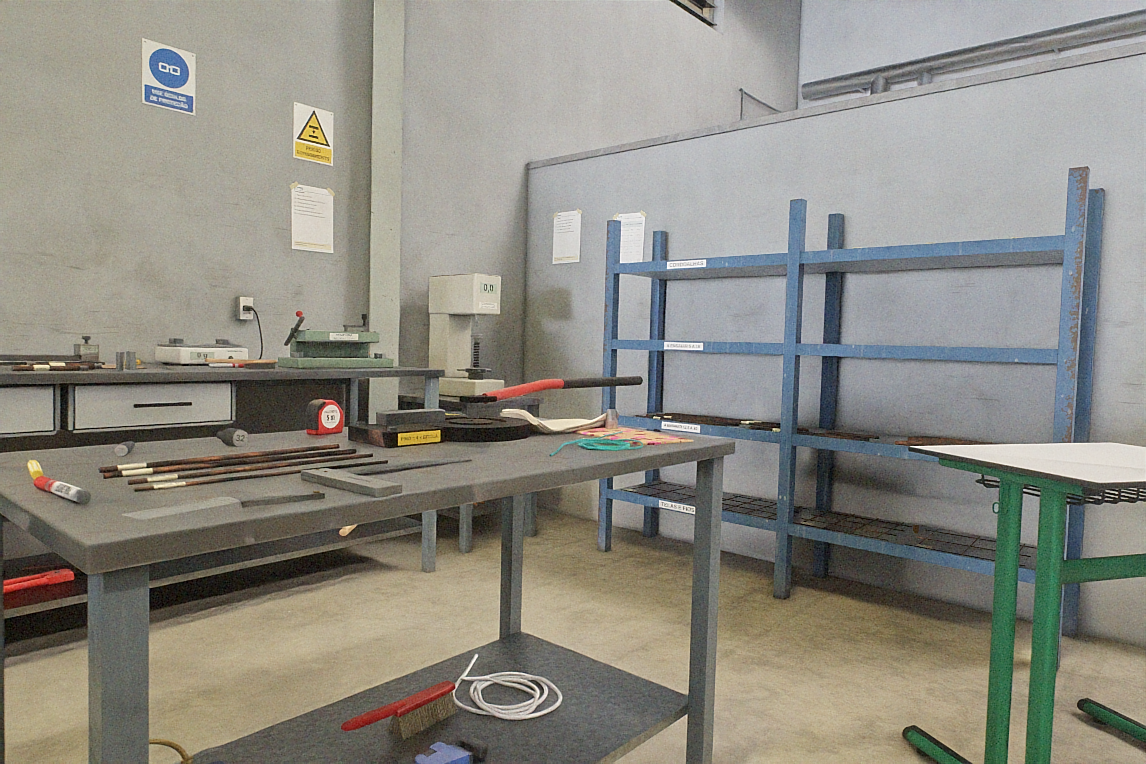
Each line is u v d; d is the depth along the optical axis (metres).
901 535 2.872
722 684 2.219
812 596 3.036
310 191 3.468
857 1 6.808
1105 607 2.661
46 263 2.711
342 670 2.241
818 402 3.349
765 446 3.524
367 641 2.461
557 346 4.396
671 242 3.854
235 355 2.929
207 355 2.846
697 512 1.643
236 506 0.885
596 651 2.432
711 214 3.694
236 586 2.962
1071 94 2.701
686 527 3.824
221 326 3.195
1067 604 2.674
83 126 2.775
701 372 3.749
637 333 4.008
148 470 1.066
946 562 2.587
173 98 3.001
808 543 3.391
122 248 2.894
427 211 3.977
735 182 3.604
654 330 3.843
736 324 3.614
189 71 3.041
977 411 2.923
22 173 2.644
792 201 2.934
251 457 1.242
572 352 4.319
